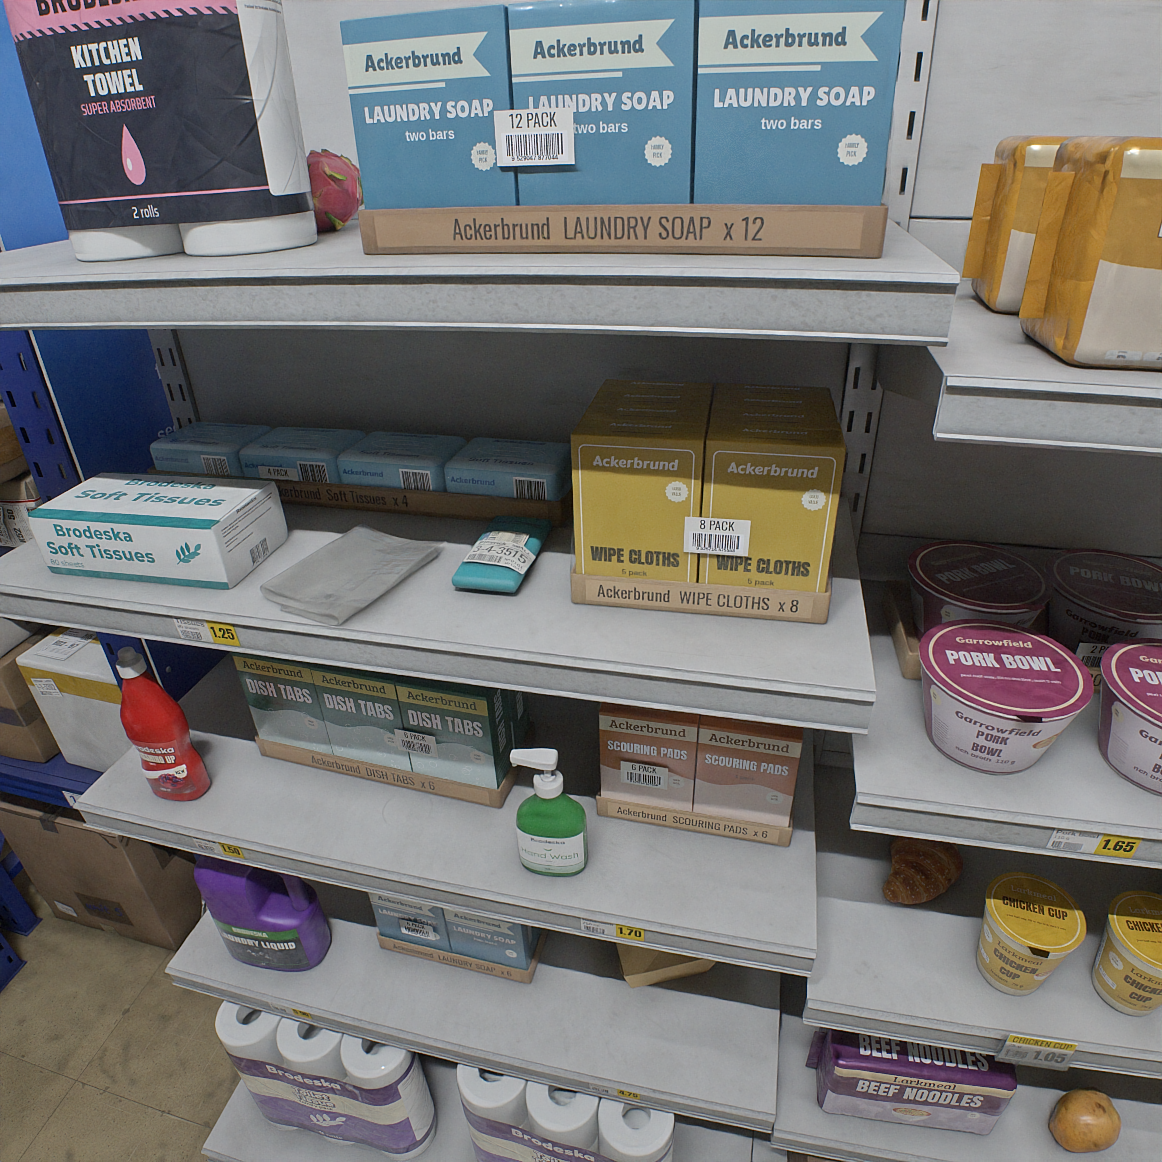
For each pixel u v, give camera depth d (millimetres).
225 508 744
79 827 1569
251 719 1088
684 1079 983
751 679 603
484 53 478
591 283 478
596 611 694
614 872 846
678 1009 1069
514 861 863
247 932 1083
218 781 981
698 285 464
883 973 819
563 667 641
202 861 1059
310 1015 1094
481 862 863
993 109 679
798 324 463
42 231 877
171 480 813
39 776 1410
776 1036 1029
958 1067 892
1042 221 467
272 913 1075
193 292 545
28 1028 1580
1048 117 671
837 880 929
